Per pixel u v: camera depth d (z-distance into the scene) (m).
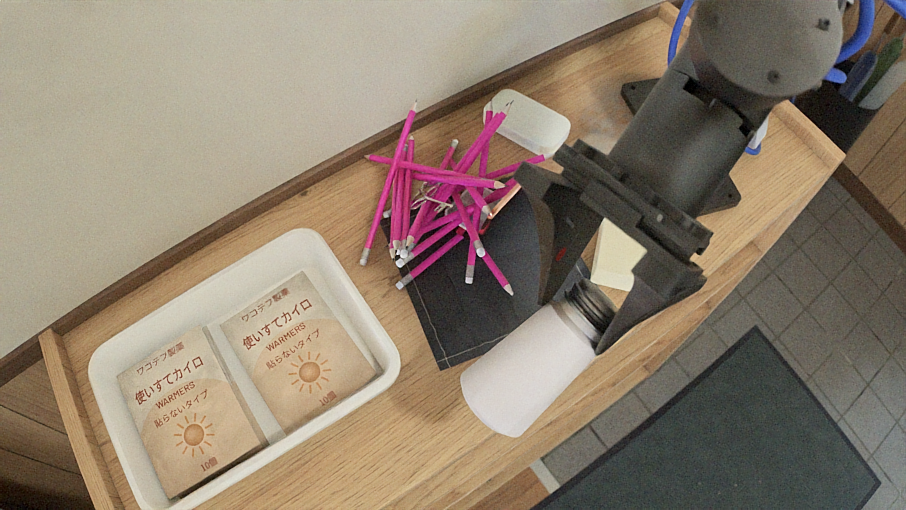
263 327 0.543
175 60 0.415
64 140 0.398
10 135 0.359
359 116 0.603
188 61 0.424
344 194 0.627
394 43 0.549
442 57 0.606
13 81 0.331
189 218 0.561
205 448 0.472
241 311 0.555
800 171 0.645
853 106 1.286
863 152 1.597
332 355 0.531
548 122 0.649
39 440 0.662
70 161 0.417
